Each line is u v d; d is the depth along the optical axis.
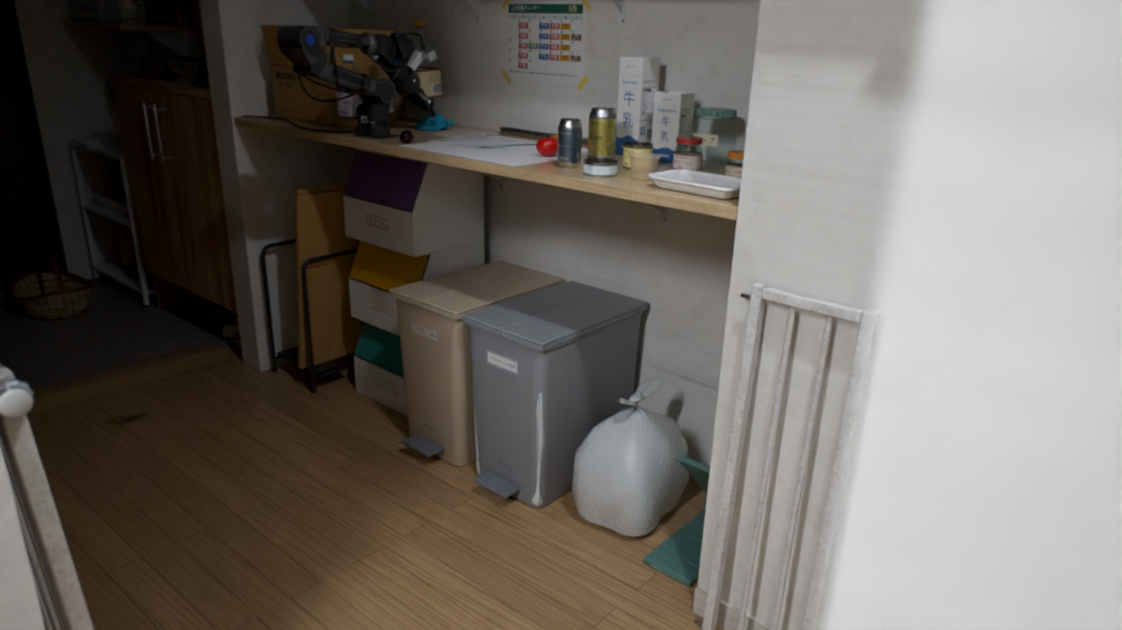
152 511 1.965
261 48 2.490
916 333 0.074
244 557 1.806
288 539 1.874
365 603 1.674
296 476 2.136
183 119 2.706
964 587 0.077
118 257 3.782
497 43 2.293
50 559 1.019
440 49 2.455
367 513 1.984
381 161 2.329
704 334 2.064
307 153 2.702
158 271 3.170
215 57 2.447
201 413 2.464
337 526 1.928
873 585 0.084
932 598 0.080
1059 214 0.064
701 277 2.028
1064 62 0.062
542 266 2.394
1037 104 0.063
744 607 1.513
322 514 1.974
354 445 2.305
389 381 2.503
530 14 2.186
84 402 2.511
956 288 0.071
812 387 1.377
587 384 2.023
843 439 1.310
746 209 1.377
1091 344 0.065
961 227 0.069
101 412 2.450
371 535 1.898
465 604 1.680
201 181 2.731
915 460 0.077
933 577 0.079
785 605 1.529
